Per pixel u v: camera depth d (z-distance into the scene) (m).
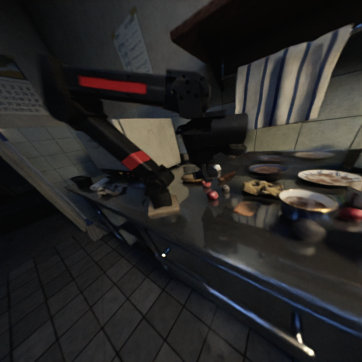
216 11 0.299
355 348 0.227
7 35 0.841
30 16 0.897
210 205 0.364
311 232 0.200
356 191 0.256
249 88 0.412
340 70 0.377
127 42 0.651
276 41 0.409
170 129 0.734
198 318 0.647
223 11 0.301
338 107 0.418
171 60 0.596
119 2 0.571
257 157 0.618
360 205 0.259
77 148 1.236
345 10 0.326
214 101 0.597
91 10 0.655
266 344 0.543
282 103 0.383
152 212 0.350
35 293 0.872
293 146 0.538
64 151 1.165
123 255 1.064
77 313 0.735
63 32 0.827
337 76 0.385
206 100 0.186
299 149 0.534
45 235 1.465
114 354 0.574
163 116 0.791
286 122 0.411
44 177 1.017
